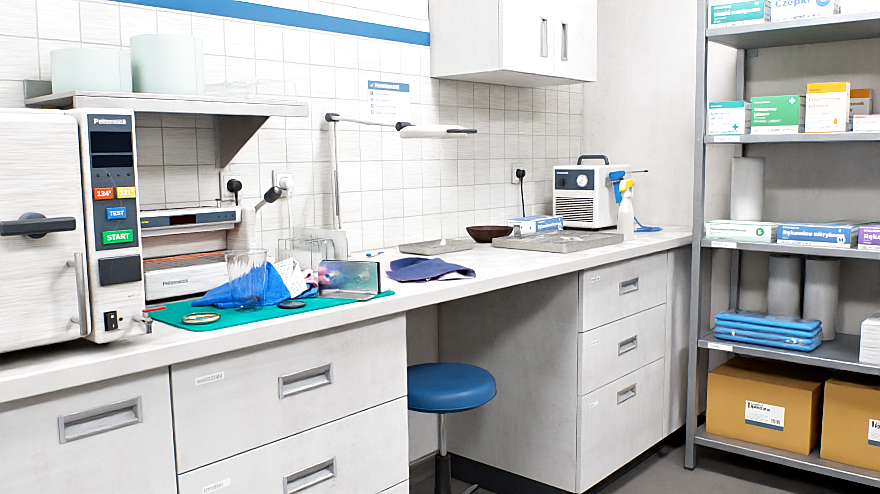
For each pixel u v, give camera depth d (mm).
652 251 2633
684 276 2934
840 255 2408
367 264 1668
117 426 1230
